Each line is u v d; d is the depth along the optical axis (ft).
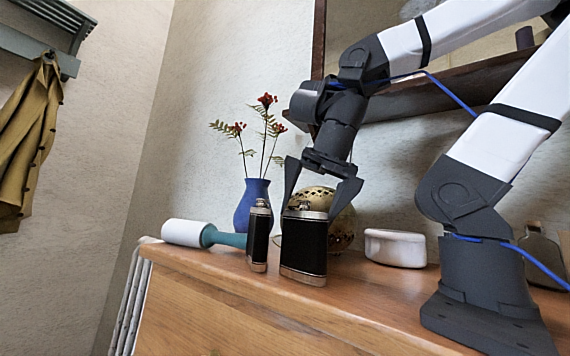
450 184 0.732
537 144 0.699
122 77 4.535
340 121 1.019
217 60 3.782
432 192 0.746
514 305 0.630
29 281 3.408
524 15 0.878
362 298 0.728
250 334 0.805
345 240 1.244
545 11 0.882
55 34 3.794
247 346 0.801
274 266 1.055
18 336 3.322
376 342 0.557
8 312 3.255
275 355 0.733
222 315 0.899
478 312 0.621
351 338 0.590
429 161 1.662
